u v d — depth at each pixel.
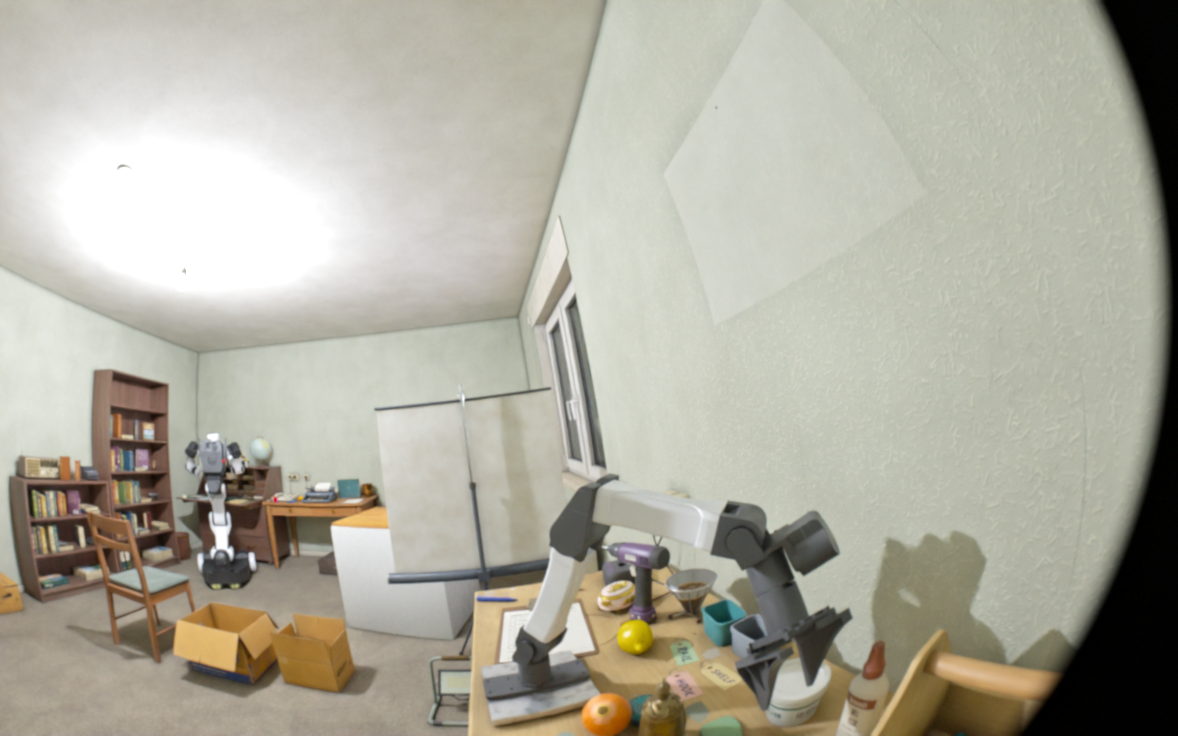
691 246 0.880
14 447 1.432
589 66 1.273
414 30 1.067
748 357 0.693
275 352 4.328
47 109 0.803
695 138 0.769
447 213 2.204
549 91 1.395
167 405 3.242
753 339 0.673
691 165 0.813
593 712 0.347
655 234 1.065
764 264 0.618
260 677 1.193
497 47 1.173
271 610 2.068
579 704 0.416
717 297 0.795
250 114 1.257
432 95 1.360
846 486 0.397
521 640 0.519
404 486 1.844
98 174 1.245
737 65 0.555
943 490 0.208
